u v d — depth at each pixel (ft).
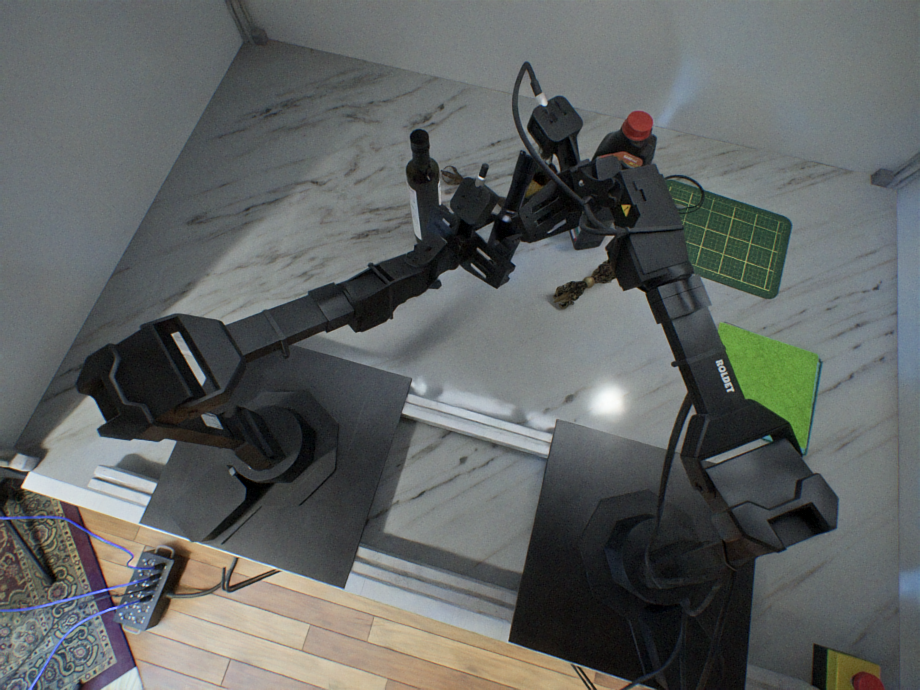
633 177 1.497
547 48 3.368
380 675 5.122
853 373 3.108
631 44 3.175
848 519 2.828
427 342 3.157
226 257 3.344
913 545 2.698
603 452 2.792
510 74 3.651
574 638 2.494
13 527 5.338
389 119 3.727
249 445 2.184
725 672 2.450
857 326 3.211
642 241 1.448
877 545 2.785
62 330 3.039
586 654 2.471
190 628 5.249
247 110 3.746
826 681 2.477
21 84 2.436
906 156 3.373
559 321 3.209
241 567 5.442
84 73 2.738
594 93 3.601
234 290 3.266
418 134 2.459
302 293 3.262
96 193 3.016
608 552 2.537
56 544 5.476
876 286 3.304
